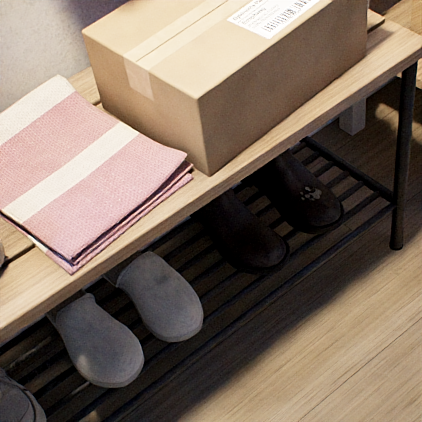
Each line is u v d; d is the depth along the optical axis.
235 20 1.048
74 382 1.400
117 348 1.224
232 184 1.065
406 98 1.253
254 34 1.025
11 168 1.070
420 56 1.190
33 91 1.129
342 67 1.148
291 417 1.310
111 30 1.066
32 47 1.178
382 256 1.503
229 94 0.997
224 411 1.331
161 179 1.024
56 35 1.194
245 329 1.431
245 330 1.429
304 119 1.104
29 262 0.990
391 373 1.342
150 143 1.074
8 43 1.150
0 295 0.961
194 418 1.329
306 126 1.102
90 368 1.226
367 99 1.795
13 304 0.950
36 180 1.052
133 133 1.091
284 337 1.411
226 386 1.360
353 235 1.385
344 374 1.350
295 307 1.450
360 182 1.463
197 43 1.026
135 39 1.047
